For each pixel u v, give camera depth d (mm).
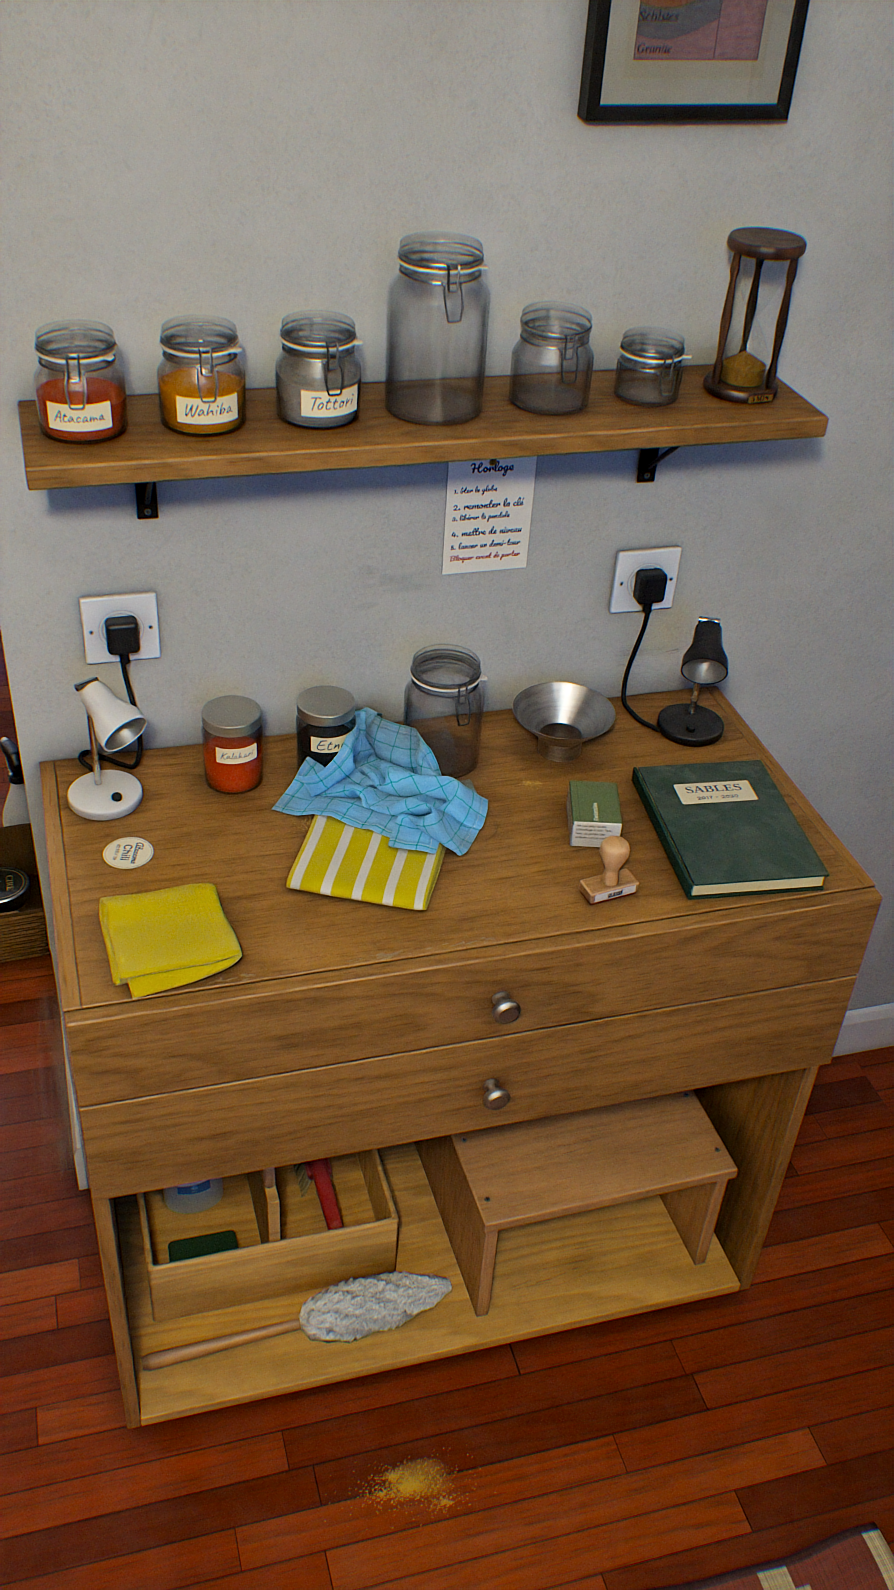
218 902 1443
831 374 1646
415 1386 1915
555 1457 1845
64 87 1260
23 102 1258
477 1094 1559
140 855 1535
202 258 1379
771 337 1596
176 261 1374
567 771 1702
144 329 1405
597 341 1543
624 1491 1813
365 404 1443
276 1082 1460
